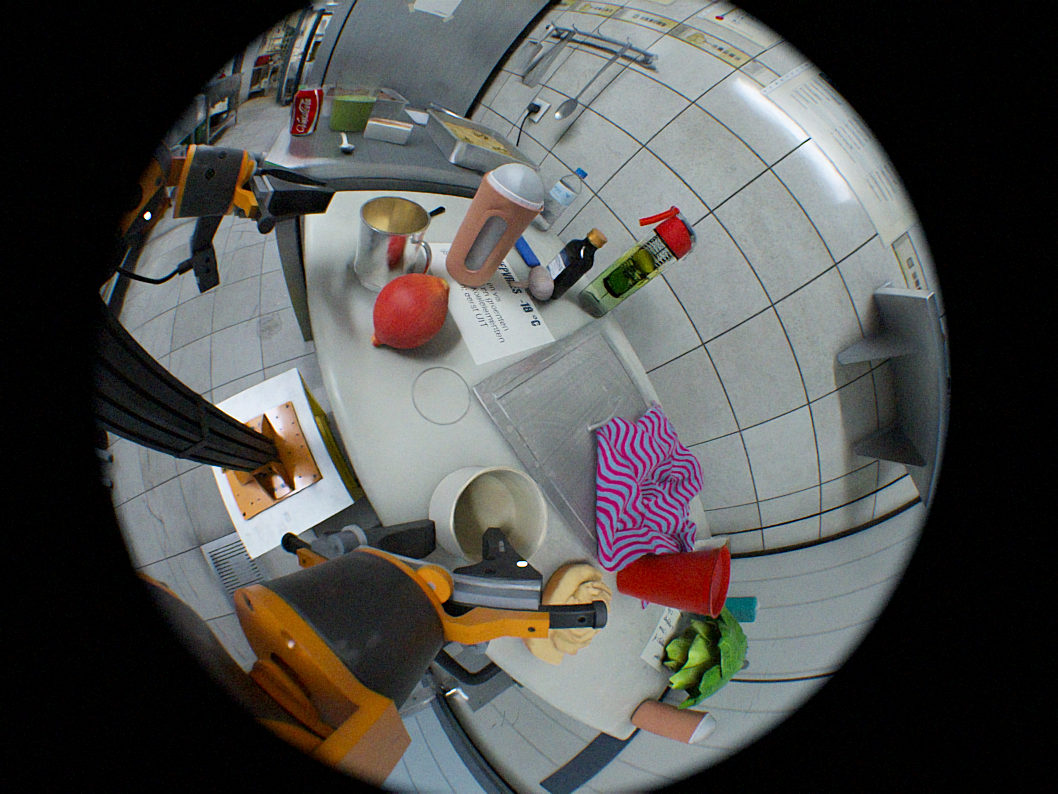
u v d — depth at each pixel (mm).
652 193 435
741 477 460
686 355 520
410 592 57
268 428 349
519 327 341
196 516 273
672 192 400
